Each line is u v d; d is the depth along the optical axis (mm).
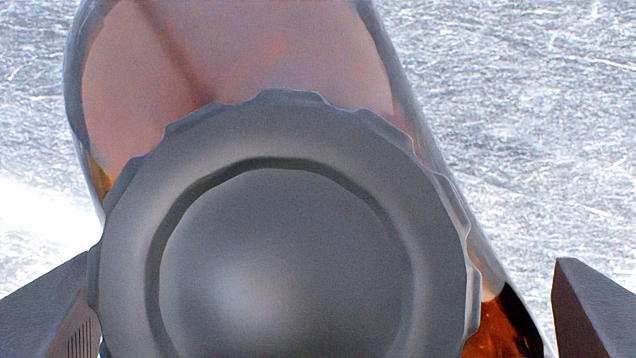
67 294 122
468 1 299
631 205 298
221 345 88
